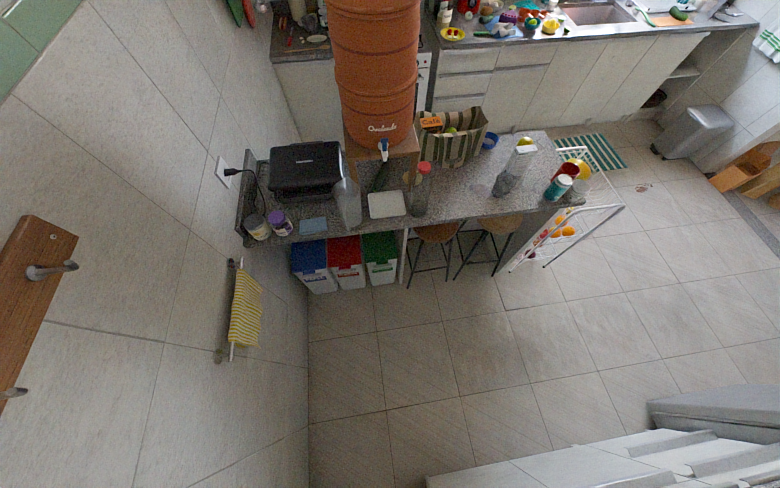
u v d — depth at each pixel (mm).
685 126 2329
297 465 1306
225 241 926
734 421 1192
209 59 980
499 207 1145
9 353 348
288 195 1103
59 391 408
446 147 1217
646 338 1799
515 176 1226
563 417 1584
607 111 2600
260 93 1479
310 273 1492
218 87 1020
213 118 955
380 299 1897
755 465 935
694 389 1662
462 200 1159
